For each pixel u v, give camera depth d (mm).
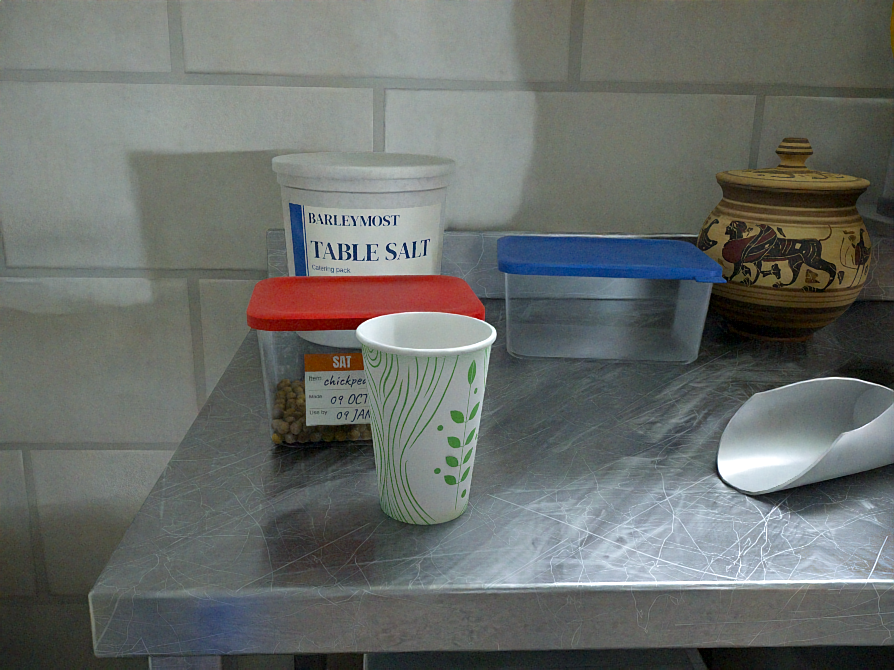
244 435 599
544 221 1009
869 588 434
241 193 982
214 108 953
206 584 420
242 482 529
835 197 787
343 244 763
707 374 749
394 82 956
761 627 437
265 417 632
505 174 990
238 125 960
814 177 800
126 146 960
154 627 419
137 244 993
